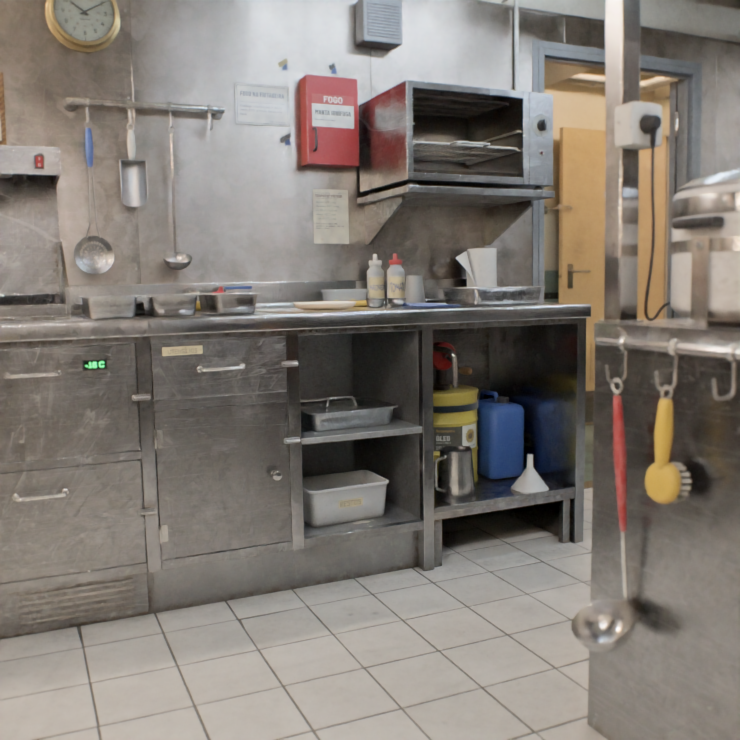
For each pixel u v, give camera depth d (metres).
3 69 2.595
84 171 2.729
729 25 3.862
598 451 1.664
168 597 2.413
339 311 2.513
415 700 1.873
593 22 3.529
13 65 2.606
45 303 2.311
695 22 3.772
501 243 3.440
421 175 2.773
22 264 2.574
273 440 2.450
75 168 2.717
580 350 2.895
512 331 3.267
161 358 2.288
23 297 2.282
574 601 2.434
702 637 1.427
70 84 2.684
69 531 2.229
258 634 2.246
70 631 2.277
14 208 2.548
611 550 1.644
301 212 3.061
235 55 2.902
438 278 3.331
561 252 5.152
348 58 3.079
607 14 1.581
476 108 3.079
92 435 2.230
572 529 2.980
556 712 1.805
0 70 2.592
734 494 1.344
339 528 2.629
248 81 2.930
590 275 5.250
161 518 2.331
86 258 2.760
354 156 3.047
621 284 1.605
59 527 2.217
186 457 2.345
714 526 1.388
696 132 3.823
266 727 1.766
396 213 3.224
